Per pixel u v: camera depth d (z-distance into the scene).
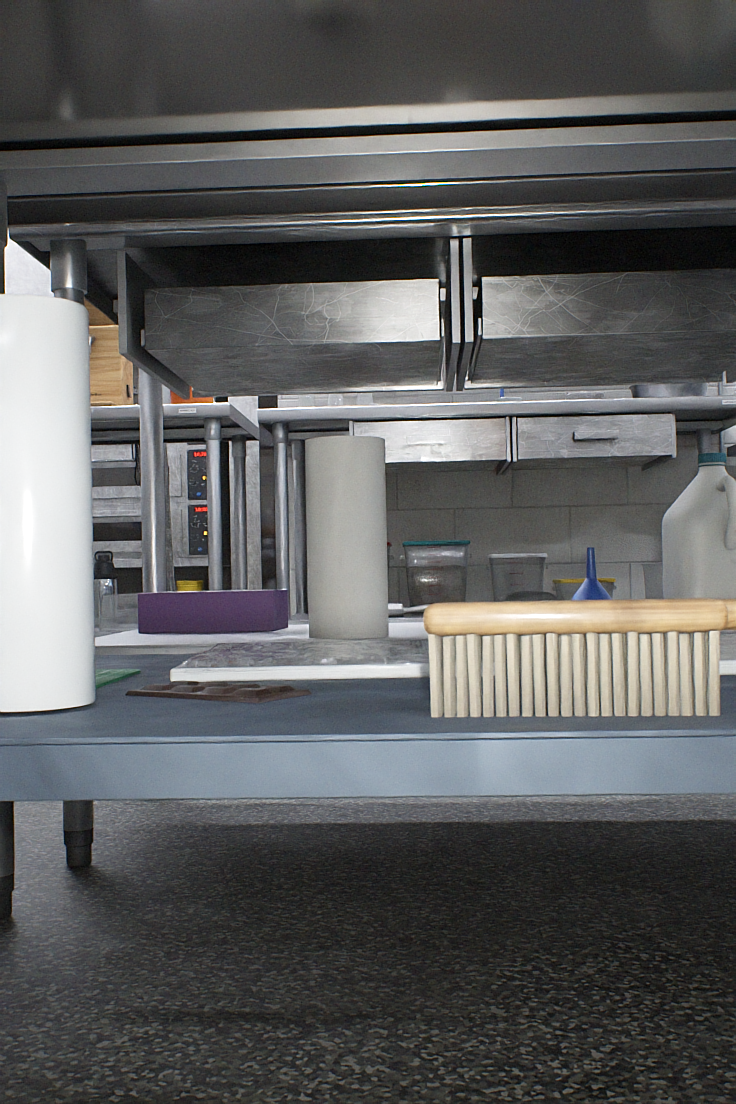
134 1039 0.972
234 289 1.671
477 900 1.360
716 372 1.978
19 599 0.766
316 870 1.513
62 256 1.558
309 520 1.617
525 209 1.483
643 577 4.036
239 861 1.569
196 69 1.116
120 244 1.603
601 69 1.135
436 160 1.301
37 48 1.064
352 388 2.061
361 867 1.524
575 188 1.442
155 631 1.863
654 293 1.637
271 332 1.667
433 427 3.445
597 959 1.147
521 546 4.061
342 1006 1.037
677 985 1.071
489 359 1.811
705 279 1.633
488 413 3.416
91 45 1.061
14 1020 1.020
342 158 1.288
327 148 1.281
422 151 1.275
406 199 1.454
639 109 1.236
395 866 1.525
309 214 1.448
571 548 4.051
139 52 1.077
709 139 1.257
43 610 0.771
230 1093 0.867
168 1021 1.010
